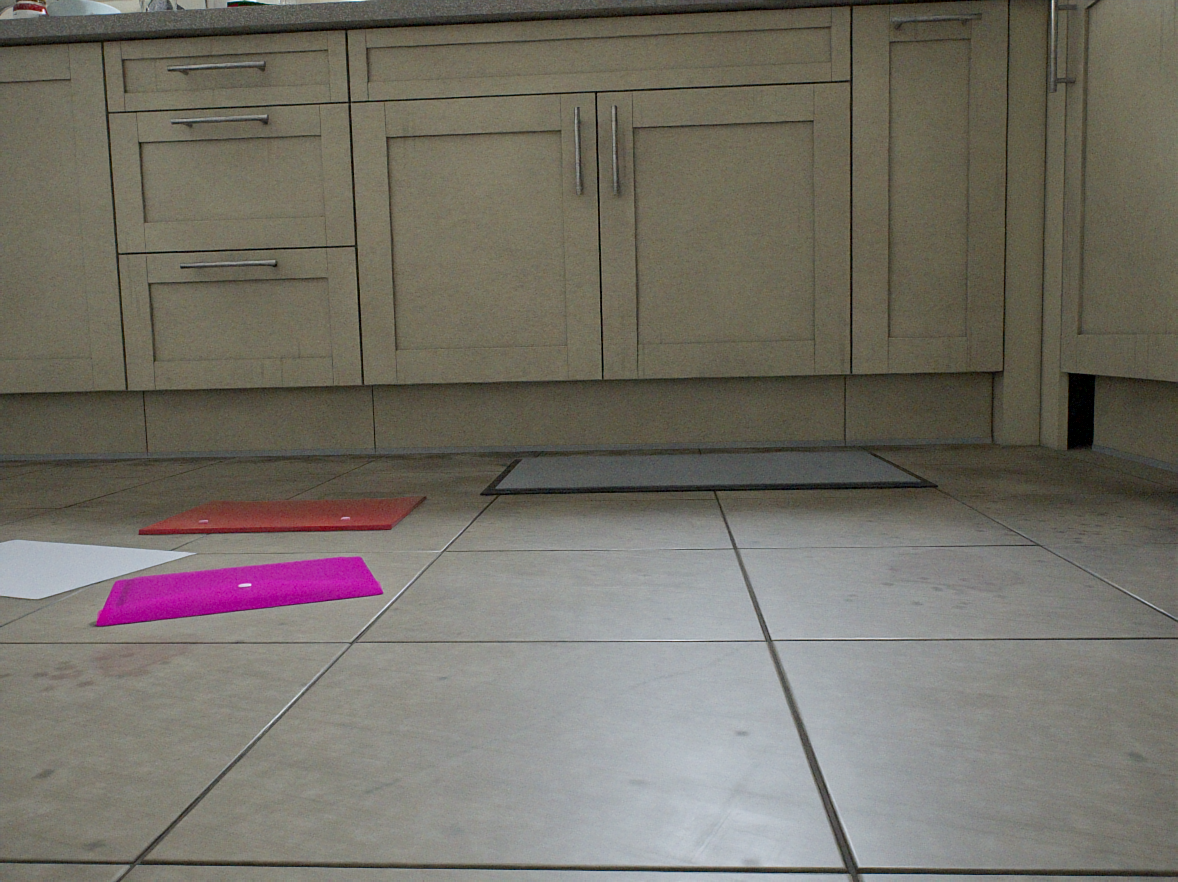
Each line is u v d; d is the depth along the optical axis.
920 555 1.041
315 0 2.005
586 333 1.993
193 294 2.047
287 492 1.602
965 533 1.146
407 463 1.936
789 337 1.976
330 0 2.006
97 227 2.037
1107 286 1.677
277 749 0.584
